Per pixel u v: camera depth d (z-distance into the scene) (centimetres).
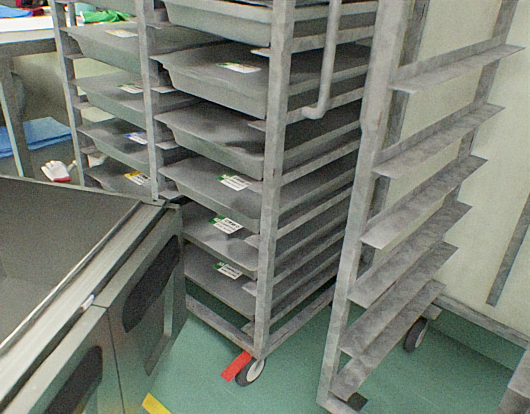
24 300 143.7
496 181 134.3
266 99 96.7
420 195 108.6
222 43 134.2
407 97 137.6
